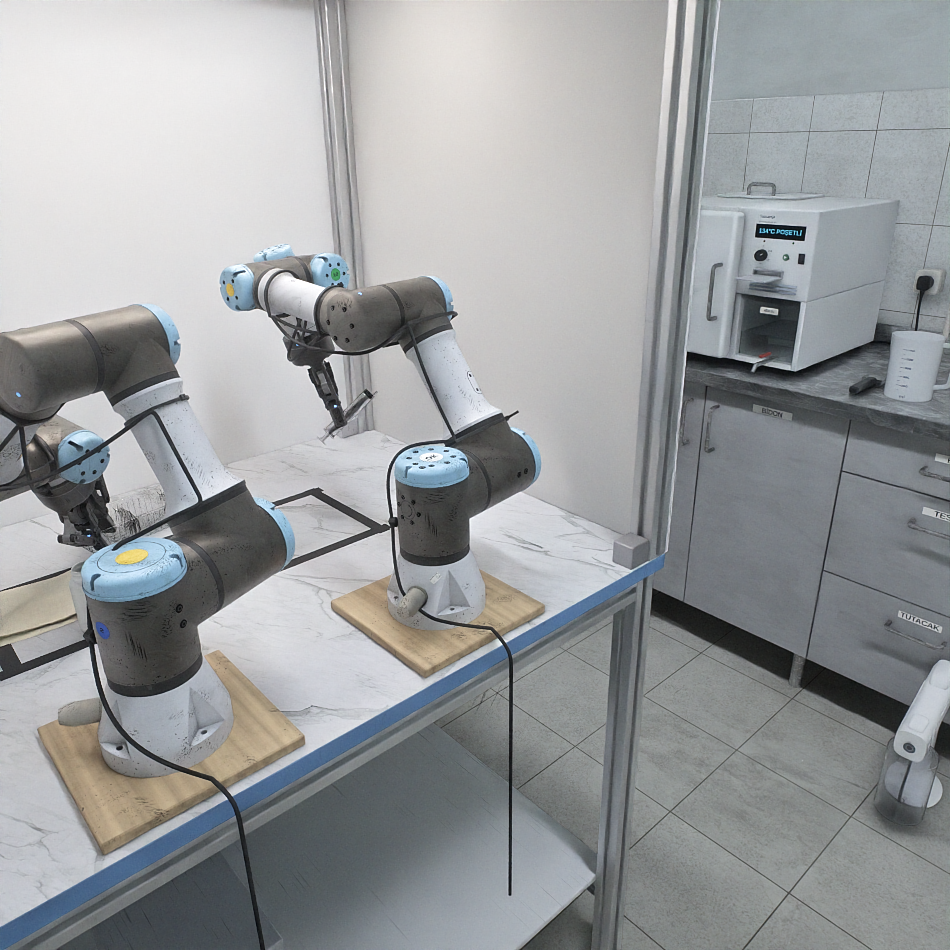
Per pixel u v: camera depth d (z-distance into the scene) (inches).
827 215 74.76
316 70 55.34
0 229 45.37
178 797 28.32
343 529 49.05
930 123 83.75
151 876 28.21
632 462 45.66
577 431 48.31
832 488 77.59
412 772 65.98
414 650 36.33
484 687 38.22
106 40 46.22
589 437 47.69
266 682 35.16
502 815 61.62
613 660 48.63
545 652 40.92
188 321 54.34
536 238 46.47
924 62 82.89
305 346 39.52
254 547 31.76
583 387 46.93
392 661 36.45
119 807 27.93
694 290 83.19
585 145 42.01
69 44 45.05
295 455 60.90
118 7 46.15
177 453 30.59
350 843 59.36
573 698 88.30
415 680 35.13
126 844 27.08
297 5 53.14
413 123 51.83
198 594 29.26
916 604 74.78
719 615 92.48
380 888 55.73
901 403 72.33
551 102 42.91
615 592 43.15
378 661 36.46
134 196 49.70
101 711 29.89
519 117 44.90
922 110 83.96
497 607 39.59
